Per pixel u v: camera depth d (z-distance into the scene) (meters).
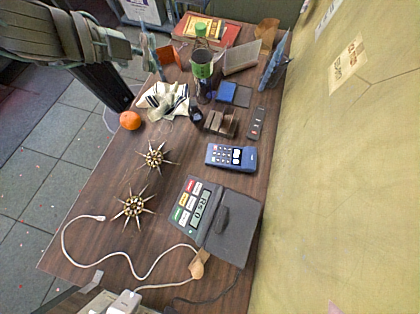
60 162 1.245
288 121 0.437
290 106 0.456
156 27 1.753
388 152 0.150
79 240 0.388
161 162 0.456
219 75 0.591
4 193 1.155
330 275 0.173
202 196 0.362
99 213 0.411
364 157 0.174
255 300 0.327
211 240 0.292
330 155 0.229
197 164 0.462
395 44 0.176
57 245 0.384
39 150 1.282
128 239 0.389
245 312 0.339
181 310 0.340
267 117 0.523
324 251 0.190
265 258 0.337
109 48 0.230
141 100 0.509
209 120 0.481
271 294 0.276
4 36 0.174
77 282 0.357
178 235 0.393
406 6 0.176
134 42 1.769
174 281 0.359
